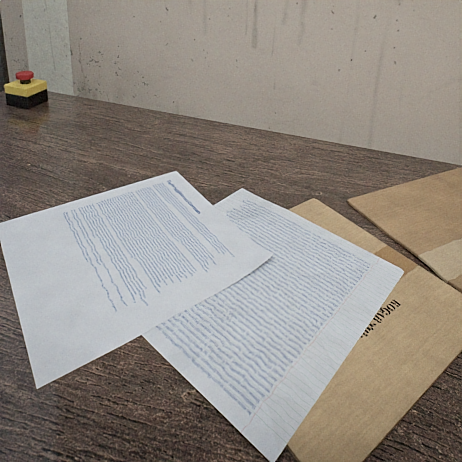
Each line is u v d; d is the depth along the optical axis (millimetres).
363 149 888
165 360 422
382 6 848
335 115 944
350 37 886
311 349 436
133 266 537
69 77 1165
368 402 387
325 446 352
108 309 476
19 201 662
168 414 374
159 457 342
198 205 671
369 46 878
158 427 363
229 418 370
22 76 1008
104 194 689
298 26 916
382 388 400
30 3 1138
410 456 351
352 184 754
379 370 417
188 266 538
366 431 364
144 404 381
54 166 767
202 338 442
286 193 717
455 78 841
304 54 929
